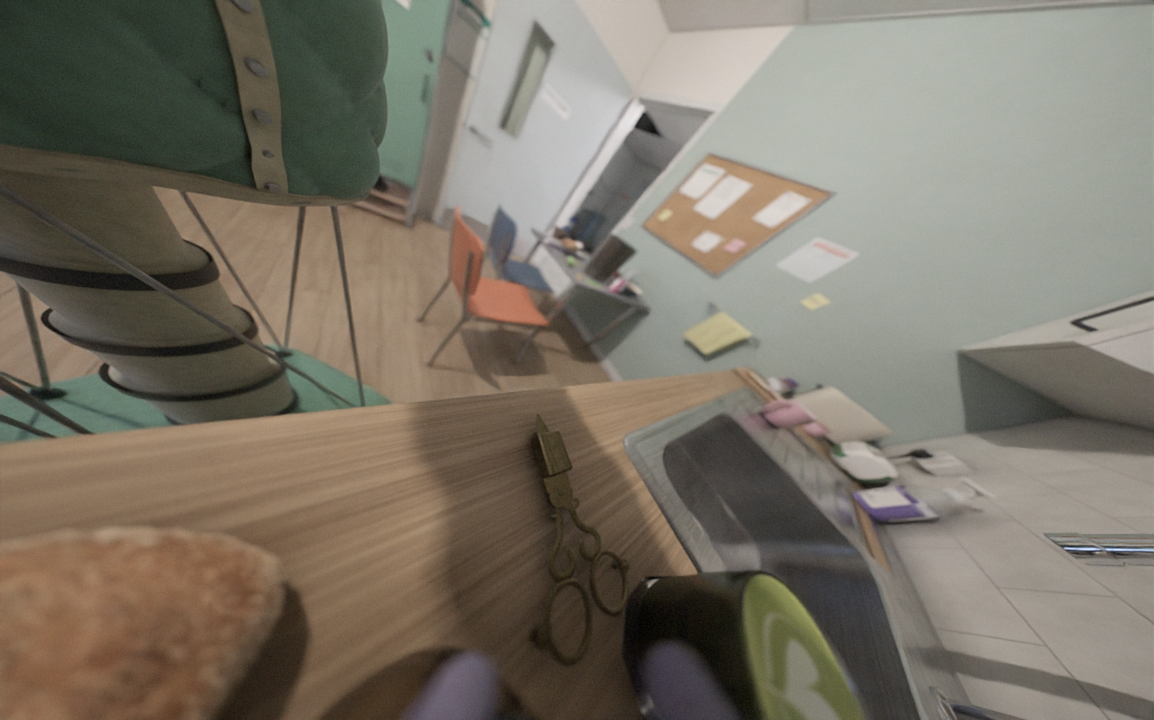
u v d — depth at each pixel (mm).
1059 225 695
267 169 185
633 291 1486
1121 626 267
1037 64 730
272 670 80
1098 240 657
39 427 405
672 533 209
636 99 1874
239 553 77
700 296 1437
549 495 163
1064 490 454
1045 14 725
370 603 100
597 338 1906
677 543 204
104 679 51
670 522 215
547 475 166
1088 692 235
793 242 1132
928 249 857
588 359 1938
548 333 1893
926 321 852
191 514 93
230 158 170
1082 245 671
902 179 907
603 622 138
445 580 116
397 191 1866
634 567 170
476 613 114
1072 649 264
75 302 246
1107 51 660
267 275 981
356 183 236
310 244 1228
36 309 592
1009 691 253
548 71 1576
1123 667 241
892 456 809
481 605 117
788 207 1142
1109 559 175
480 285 1101
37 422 407
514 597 125
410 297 1343
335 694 83
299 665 83
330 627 91
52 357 554
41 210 147
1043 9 725
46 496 81
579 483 195
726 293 1334
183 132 146
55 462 86
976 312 783
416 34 1136
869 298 952
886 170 936
